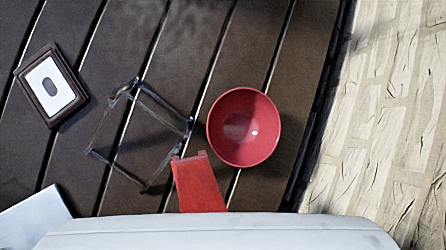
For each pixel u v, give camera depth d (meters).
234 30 0.457
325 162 0.519
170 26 0.431
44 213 0.377
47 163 0.397
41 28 0.382
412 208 0.299
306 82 0.490
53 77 0.380
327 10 0.500
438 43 0.331
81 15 0.397
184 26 0.437
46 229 0.377
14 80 0.374
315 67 0.494
